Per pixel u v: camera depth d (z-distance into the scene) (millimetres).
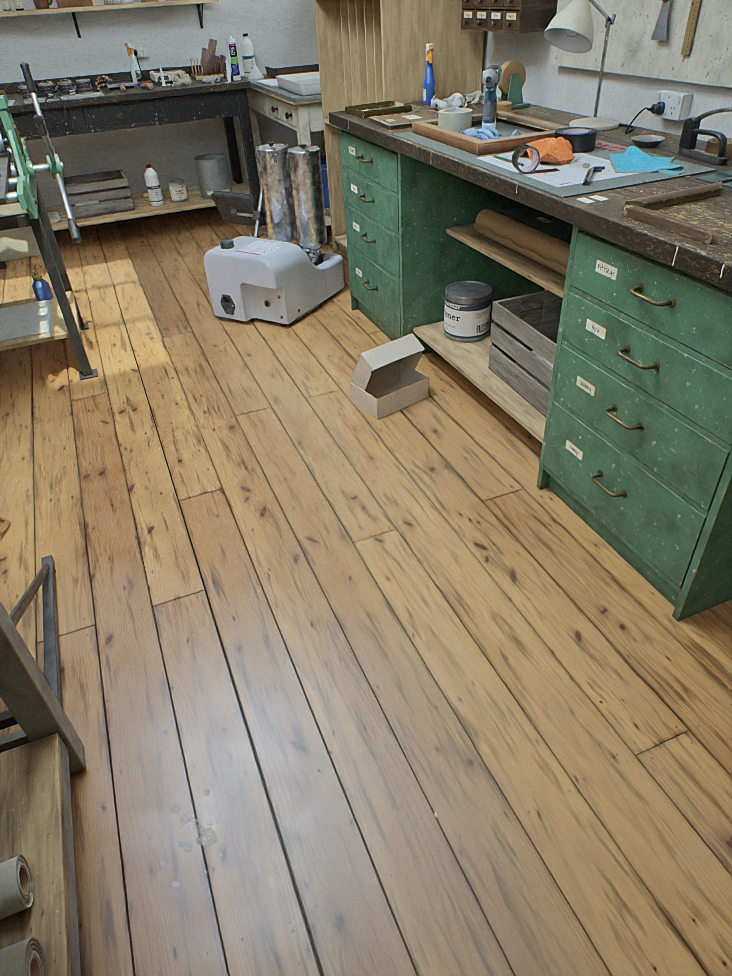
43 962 1022
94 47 4246
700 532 1540
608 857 1264
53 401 2789
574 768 1406
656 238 1379
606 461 1790
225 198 3617
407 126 2488
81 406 2744
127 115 3992
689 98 2099
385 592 1834
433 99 2757
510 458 2307
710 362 1379
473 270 2827
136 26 4270
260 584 1898
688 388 1451
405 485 2214
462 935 1173
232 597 1848
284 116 3992
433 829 1321
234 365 2973
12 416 2706
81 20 4147
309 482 2253
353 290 3296
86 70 4296
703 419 1436
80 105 3843
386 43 2829
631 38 2215
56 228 4185
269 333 3228
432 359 2928
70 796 1312
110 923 1215
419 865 1268
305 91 3669
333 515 2108
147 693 1608
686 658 1614
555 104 2691
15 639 1220
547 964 1132
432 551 1955
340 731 1502
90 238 4623
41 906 1096
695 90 2087
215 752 1476
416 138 2304
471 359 2609
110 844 1327
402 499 2156
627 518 1774
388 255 2774
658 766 1401
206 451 2434
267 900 1232
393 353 2498
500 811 1342
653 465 1623
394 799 1372
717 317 1330
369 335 3154
